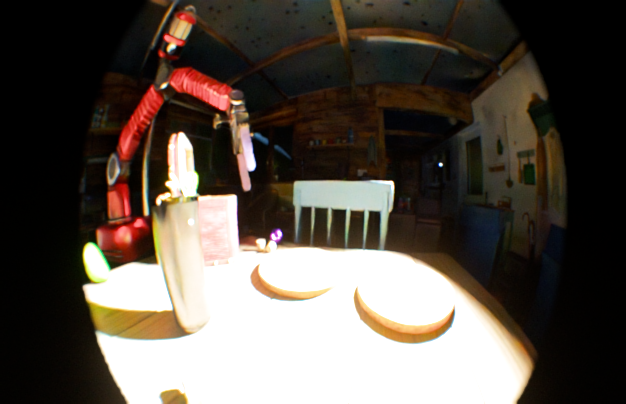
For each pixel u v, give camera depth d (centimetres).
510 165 86.6
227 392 7.5
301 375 11.3
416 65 148.9
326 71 191.8
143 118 24.7
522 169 62.6
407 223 225.8
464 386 5.4
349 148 237.7
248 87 197.8
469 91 146.0
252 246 45.0
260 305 21.0
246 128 39.7
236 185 277.1
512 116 63.3
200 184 191.6
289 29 111.3
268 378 10.4
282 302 22.4
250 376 10.0
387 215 50.2
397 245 232.9
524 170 57.7
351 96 228.5
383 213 50.6
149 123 31.6
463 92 157.8
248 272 30.1
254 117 283.2
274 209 245.9
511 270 79.2
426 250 161.6
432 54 116.8
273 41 123.6
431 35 88.3
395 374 10.4
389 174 343.4
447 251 236.5
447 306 15.8
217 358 10.6
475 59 73.6
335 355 13.8
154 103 27.0
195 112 170.1
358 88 223.5
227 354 11.5
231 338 13.8
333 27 113.3
